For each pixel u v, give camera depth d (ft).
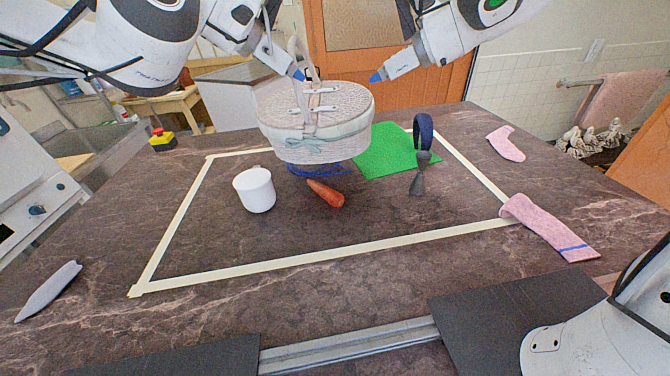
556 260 1.503
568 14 4.007
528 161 2.386
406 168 2.401
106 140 5.068
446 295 1.260
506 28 1.172
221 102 5.810
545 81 4.721
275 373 1.100
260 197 1.889
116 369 1.080
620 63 4.715
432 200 2.024
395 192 2.139
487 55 4.248
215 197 2.251
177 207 2.170
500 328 1.117
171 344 1.261
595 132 5.809
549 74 4.637
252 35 1.200
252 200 1.881
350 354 1.096
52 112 4.683
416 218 1.872
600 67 4.706
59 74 0.962
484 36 1.217
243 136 3.300
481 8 0.989
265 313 1.363
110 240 1.894
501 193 2.035
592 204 1.864
